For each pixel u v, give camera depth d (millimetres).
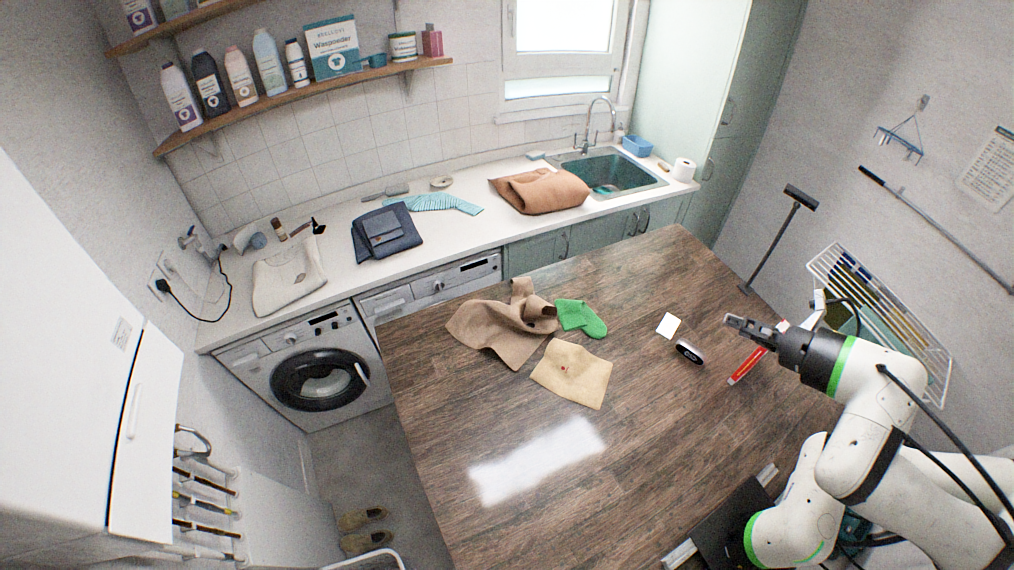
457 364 940
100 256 508
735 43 1022
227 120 785
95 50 437
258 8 721
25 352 166
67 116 378
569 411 844
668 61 1384
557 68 1440
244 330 938
